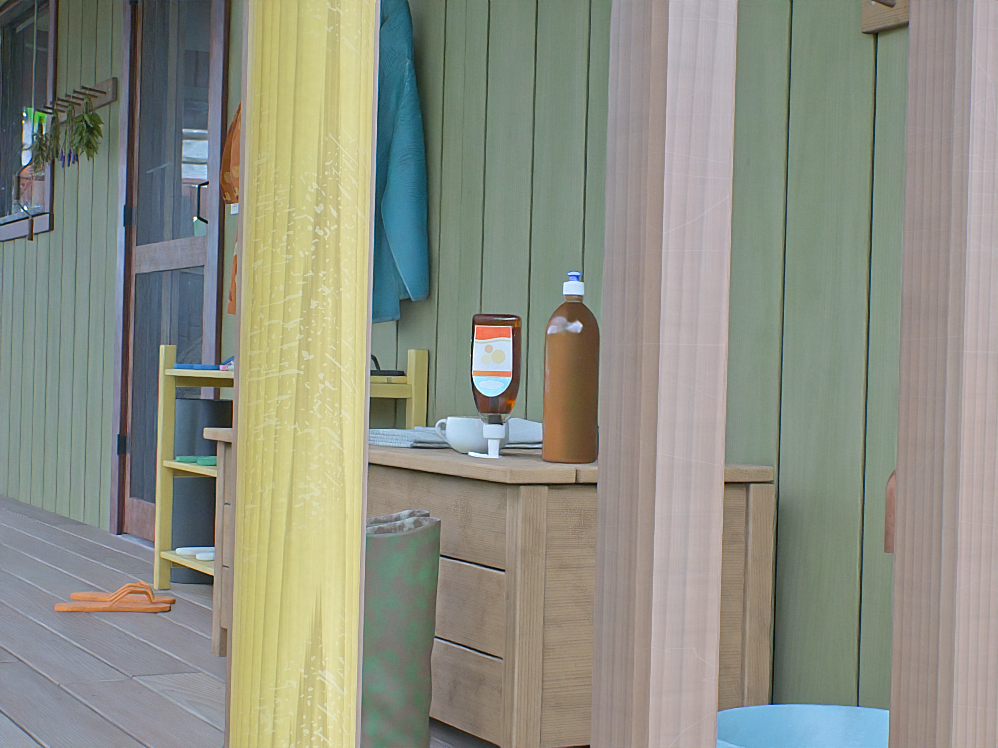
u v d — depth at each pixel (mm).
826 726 2287
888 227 2476
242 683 434
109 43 6056
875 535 2487
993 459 646
